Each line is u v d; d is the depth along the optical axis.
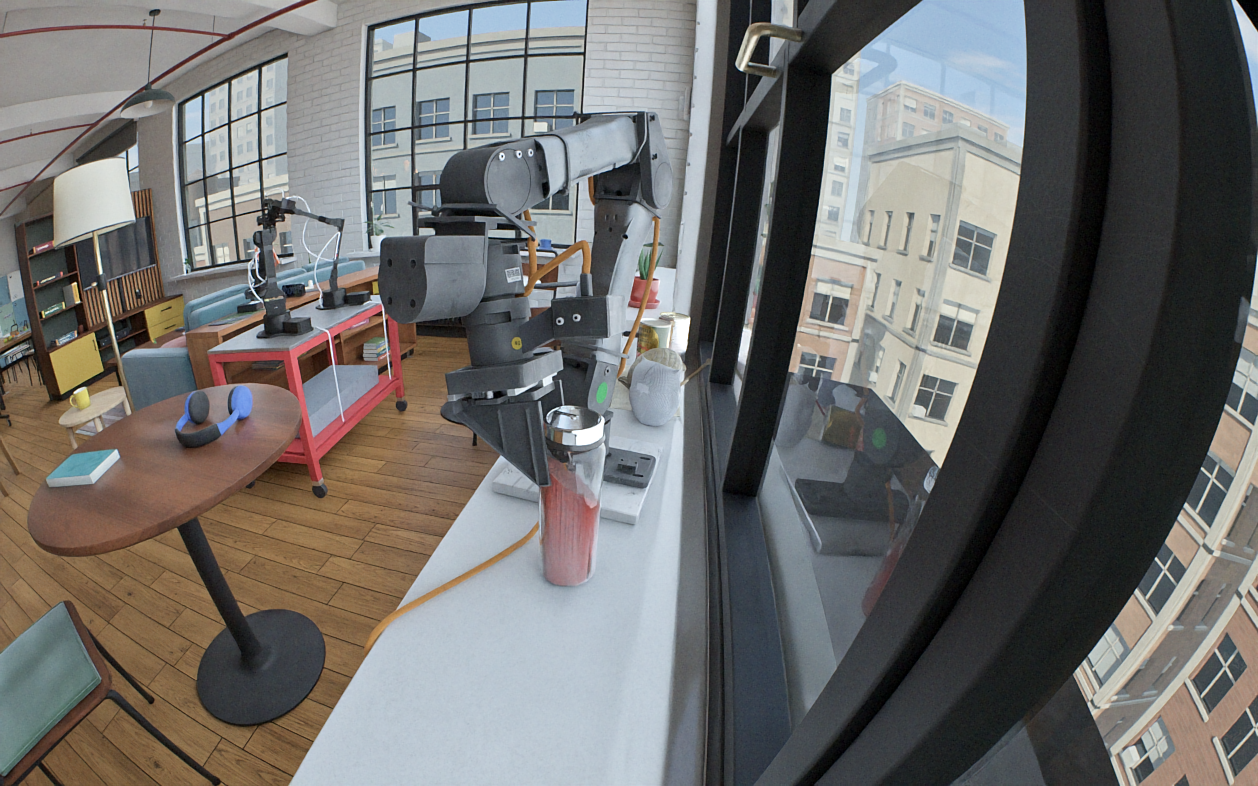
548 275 2.971
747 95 0.583
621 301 0.379
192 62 2.640
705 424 0.772
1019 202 0.069
